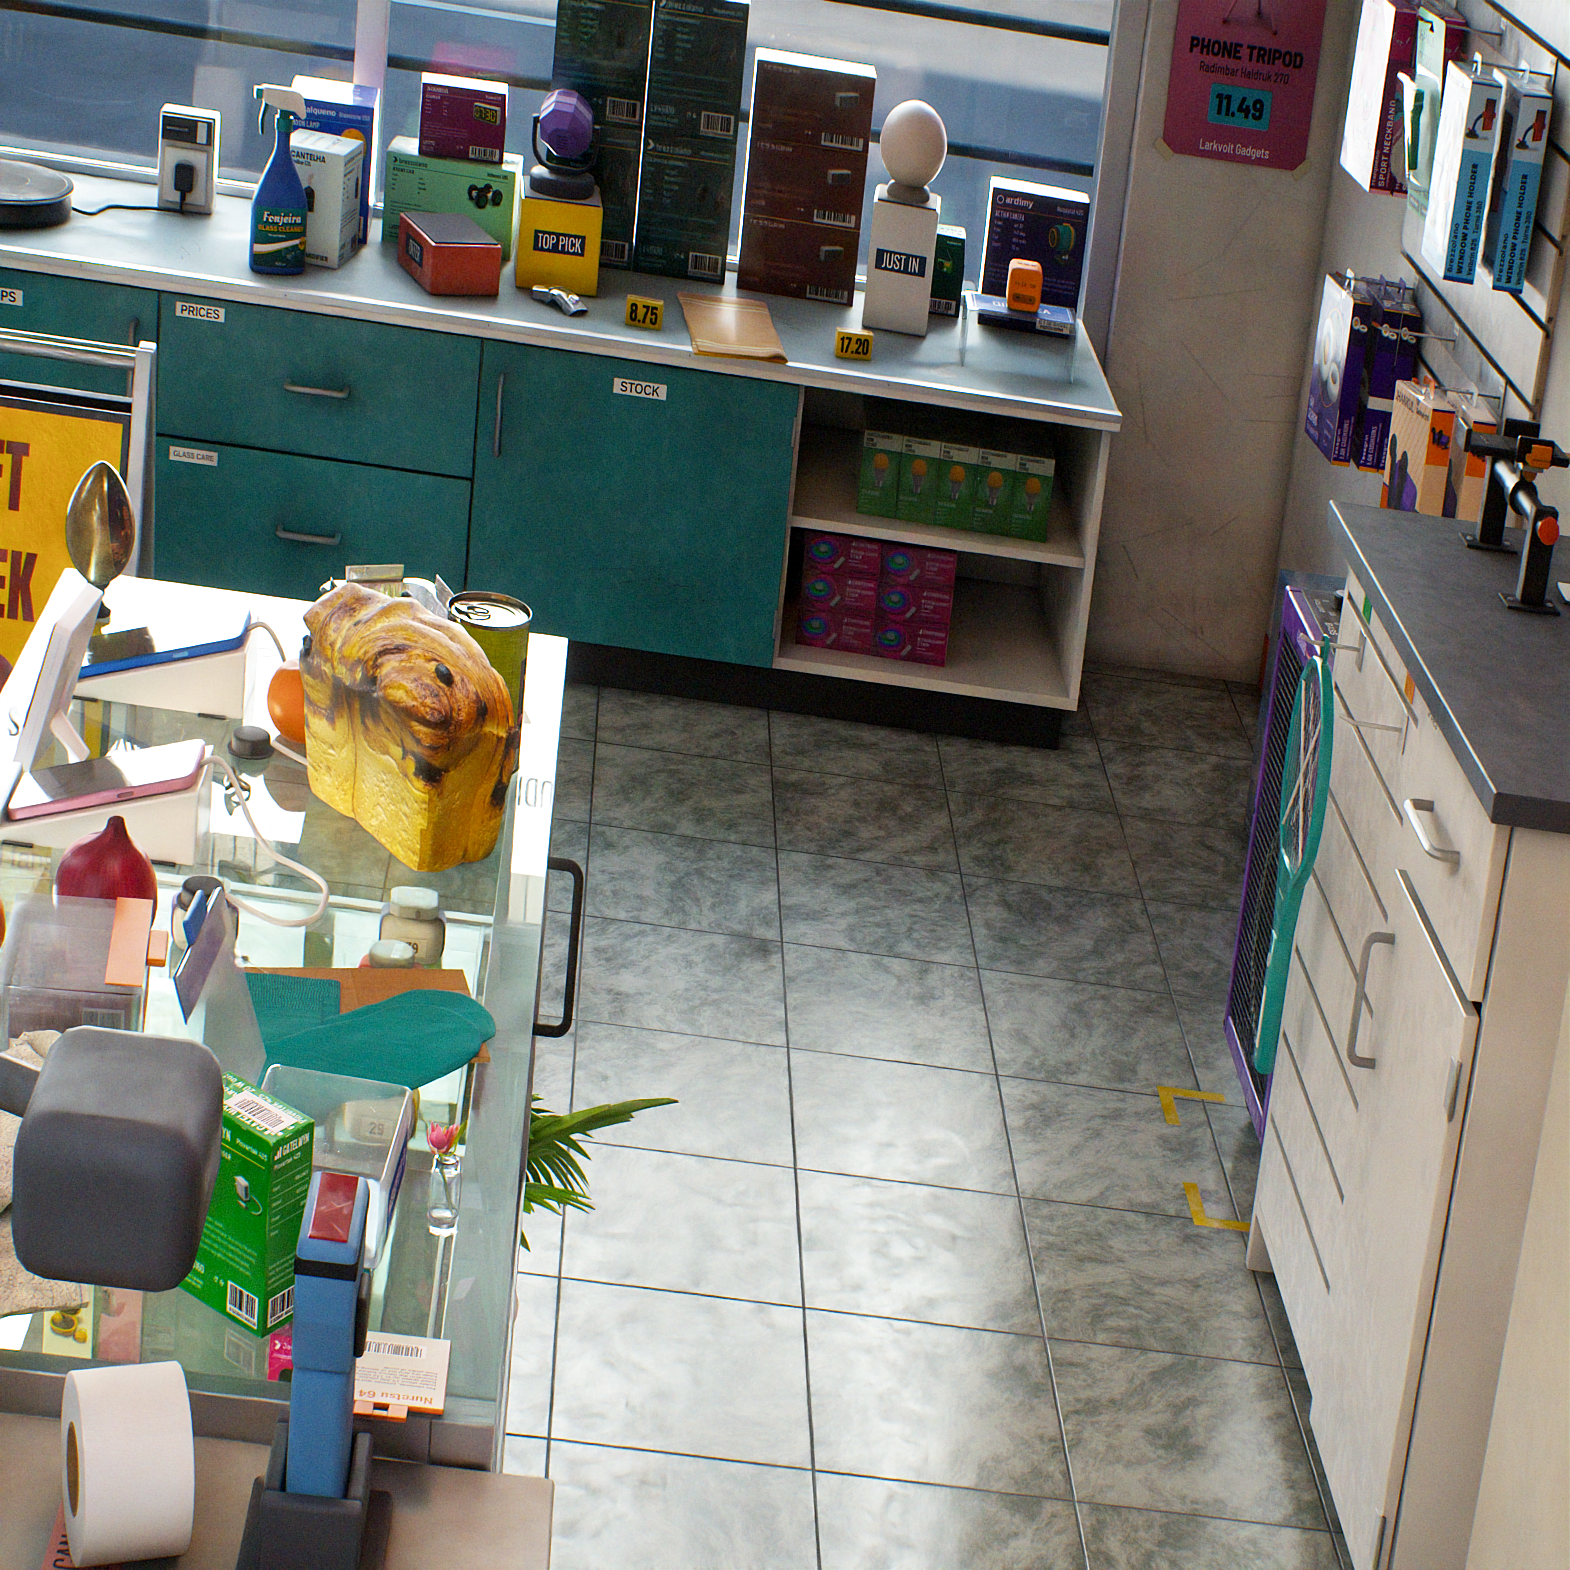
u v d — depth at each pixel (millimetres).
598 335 5600
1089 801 5732
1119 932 5249
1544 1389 3093
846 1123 4522
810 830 5419
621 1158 4333
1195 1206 4467
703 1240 4177
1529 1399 3137
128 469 4314
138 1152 1099
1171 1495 3827
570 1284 4031
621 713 5750
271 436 5627
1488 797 3257
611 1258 4102
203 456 5631
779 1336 4001
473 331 5580
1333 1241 3878
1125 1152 4577
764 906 5120
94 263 5512
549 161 5958
